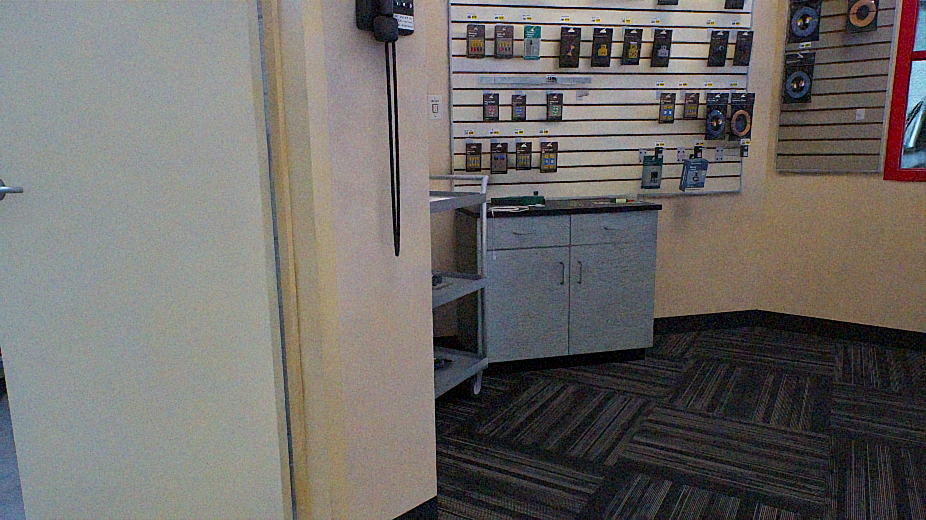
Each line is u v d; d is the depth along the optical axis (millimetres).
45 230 1634
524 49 3026
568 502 1935
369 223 1524
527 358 2952
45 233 1635
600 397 2712
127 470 1709
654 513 1872
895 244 3218
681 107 3328
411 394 1688
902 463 2138
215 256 1521
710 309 3603
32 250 1656
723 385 2822
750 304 3659
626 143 3292
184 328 1581
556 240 2884
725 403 2632
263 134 1466
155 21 1449
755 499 1938
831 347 3303
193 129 1475
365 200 1507
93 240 1602
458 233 3128
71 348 1682
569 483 2041
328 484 1519
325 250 1429
